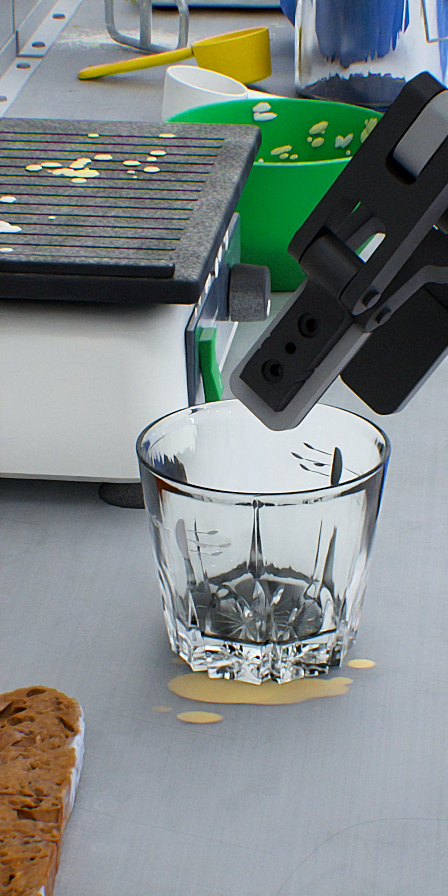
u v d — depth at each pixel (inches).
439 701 35.53
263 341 27.31
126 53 69.43
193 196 43.19
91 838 32.20
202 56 64.91
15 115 63.62
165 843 32.09
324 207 25.79
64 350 40.41
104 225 41.64
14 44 68.26
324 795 33.18
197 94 60.44
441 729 34.79
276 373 27.21
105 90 65.84
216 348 44.01
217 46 64.51
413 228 25.38
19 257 39.58
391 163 25.57
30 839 31.18
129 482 41.21
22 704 34.24
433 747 34.34
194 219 42.02
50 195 43.22
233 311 45.31
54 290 39.60
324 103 53.40
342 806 32.92
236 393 27.49
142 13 68.93
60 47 70.04
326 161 49.37
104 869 31.53
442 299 29.58
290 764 33.92
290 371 26.90
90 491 42.20
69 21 72.86
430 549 40.12
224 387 46.54
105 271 39.39
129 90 65.84
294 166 49.21
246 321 45.63
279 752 34.21
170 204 42.78
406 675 36.24
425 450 43.82
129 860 31.73
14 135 46.65
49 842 31.09
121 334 40.22
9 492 42.17
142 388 40.53
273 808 32.88
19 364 40.58
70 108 64.22
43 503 41.76
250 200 49.65
